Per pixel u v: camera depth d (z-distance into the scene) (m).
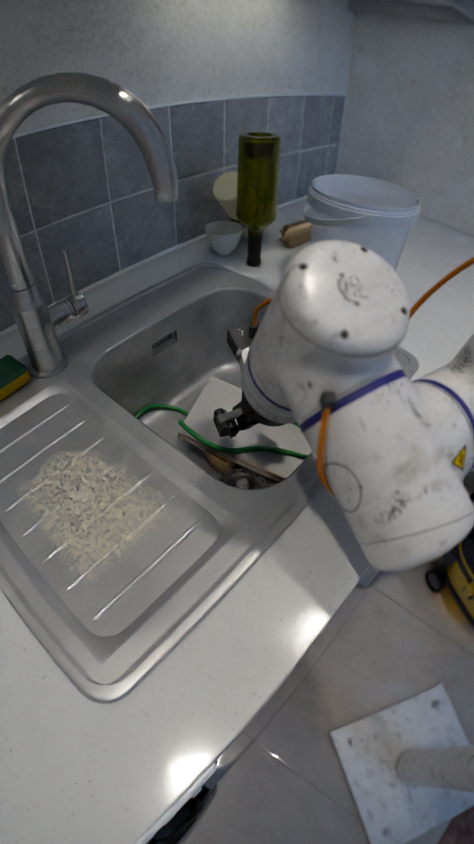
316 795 0.851
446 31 0.729
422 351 0.629
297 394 0.326
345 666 1.098
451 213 1.030
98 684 0.306
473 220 0.998
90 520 0.422
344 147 1.118
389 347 0.279
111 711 0.294
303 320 0.272
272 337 0.321
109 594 0.370
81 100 0.313
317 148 1.041
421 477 0.284
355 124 1.050
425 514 0.279
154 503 0.439
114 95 0.309
